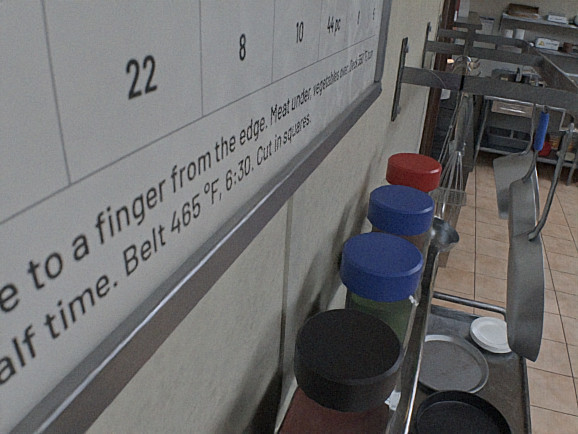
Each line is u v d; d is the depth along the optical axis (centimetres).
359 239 37.2
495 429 117.7
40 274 9.1
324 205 36.8
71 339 10.4
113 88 10.1
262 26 16.8
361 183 52.6
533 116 111.9
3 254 8.1
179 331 17.5
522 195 97.4
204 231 15.9
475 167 543.7
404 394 48.5
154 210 12.7
